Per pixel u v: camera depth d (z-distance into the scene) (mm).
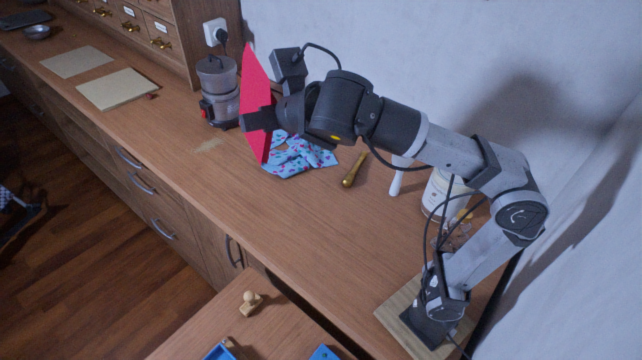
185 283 1762
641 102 632
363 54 1095
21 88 2230
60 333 1578
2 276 1764
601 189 531
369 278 824
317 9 1119
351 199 997
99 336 1573
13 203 2094
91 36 1685
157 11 1217
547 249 641
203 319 844
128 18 1393
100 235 1950
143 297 1705
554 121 840
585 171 746
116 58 1540
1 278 1757
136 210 1935
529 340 429
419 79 1014
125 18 1410
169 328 1605
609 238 377
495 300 867
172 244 1731
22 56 1526
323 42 1175
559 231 636
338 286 807
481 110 943
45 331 1583
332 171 1076
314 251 872
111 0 1406
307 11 1150
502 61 844
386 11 969
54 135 2546
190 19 1210
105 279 1766
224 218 936
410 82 1039
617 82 724
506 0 773
